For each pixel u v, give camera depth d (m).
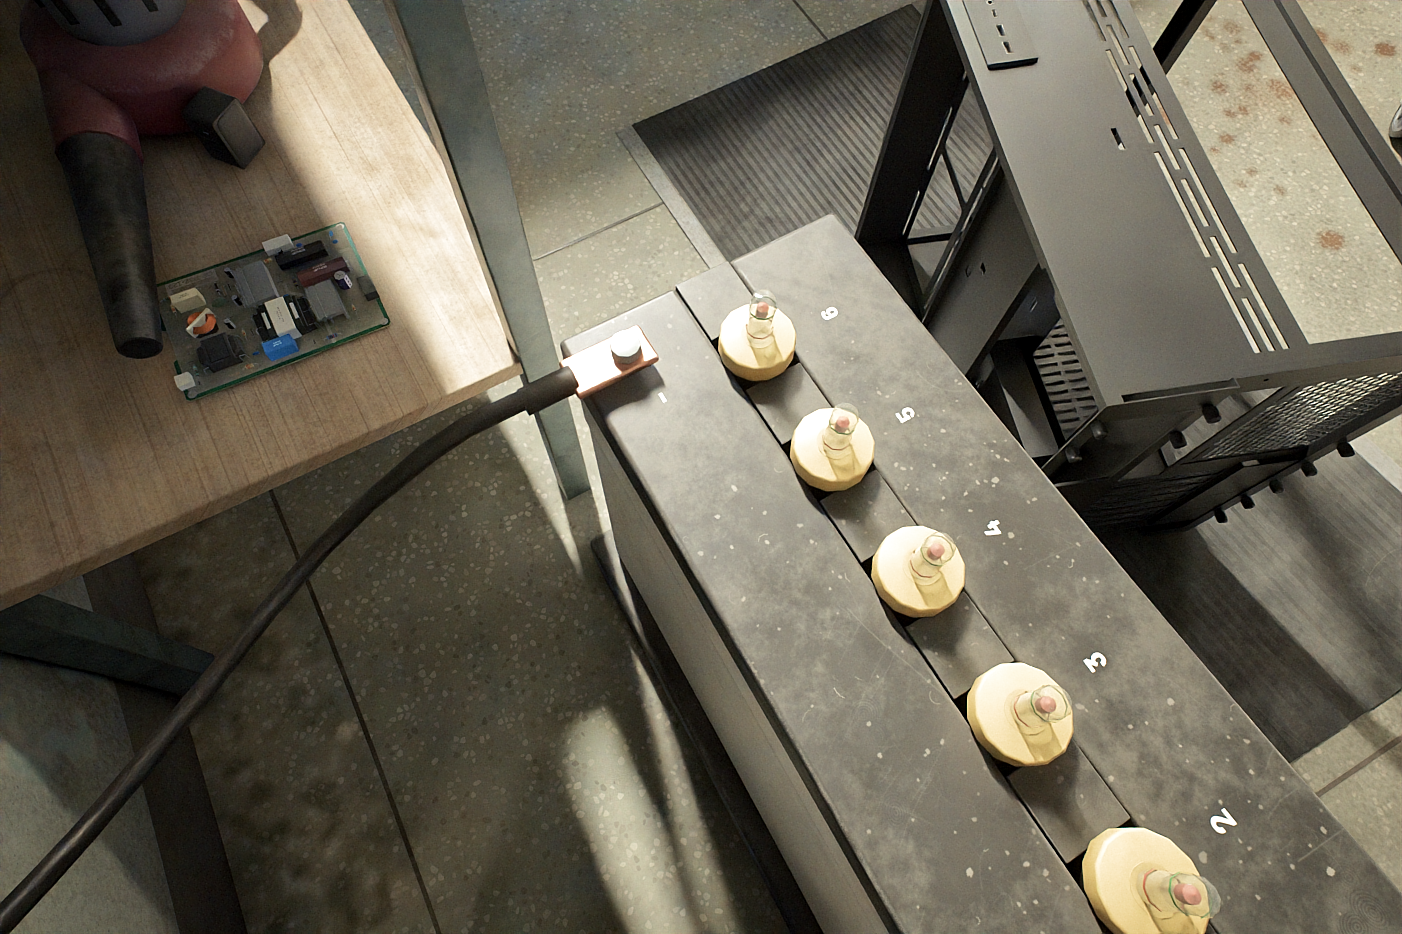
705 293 0.506
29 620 0.604
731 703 0.569
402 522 0.907
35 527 0.587
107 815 0.440
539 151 1.128
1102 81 0.684
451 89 0.419
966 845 0.385
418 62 0.399
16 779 0.583
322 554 0.519
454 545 0.898
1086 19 0.712
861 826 0.387
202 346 0.632
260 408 0.627
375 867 0.773
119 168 0.654
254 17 0.790
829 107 1.170
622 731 0.823
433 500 0.918
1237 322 0.592
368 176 0.720
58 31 0.680
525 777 0.805
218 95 0.685
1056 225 0.625
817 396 0.479
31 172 0.709
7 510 0.592
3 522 0.588
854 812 0.389
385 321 0.657
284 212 0.702
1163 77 0.686
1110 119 0.668
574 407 0.970
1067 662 0.420
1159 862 0.368
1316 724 0.844
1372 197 0.638
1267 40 0.703
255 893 0.765
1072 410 0.961
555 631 0.862
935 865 0.381
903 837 0.385
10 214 0.692
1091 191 0.638
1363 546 0.921
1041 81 0.684
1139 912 0.360
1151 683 0.417
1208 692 0.416
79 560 0.579
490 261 0.534
